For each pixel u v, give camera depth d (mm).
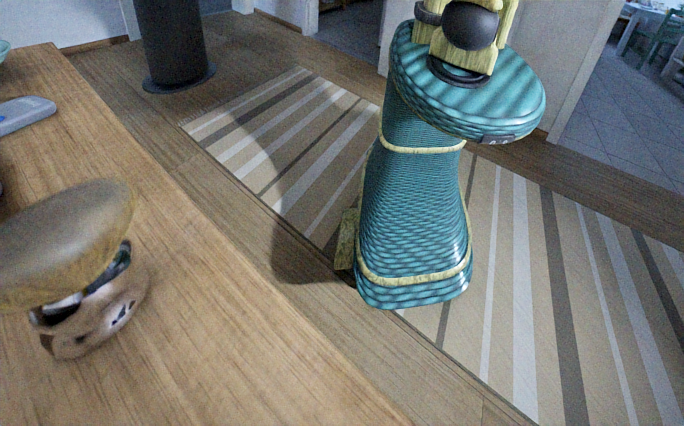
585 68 1154
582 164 1199
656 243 875
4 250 95
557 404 504
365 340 549
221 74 1341
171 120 1003
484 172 1059
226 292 156
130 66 1251
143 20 1025
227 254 174
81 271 107
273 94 1273
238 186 817
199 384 122
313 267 658
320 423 118
